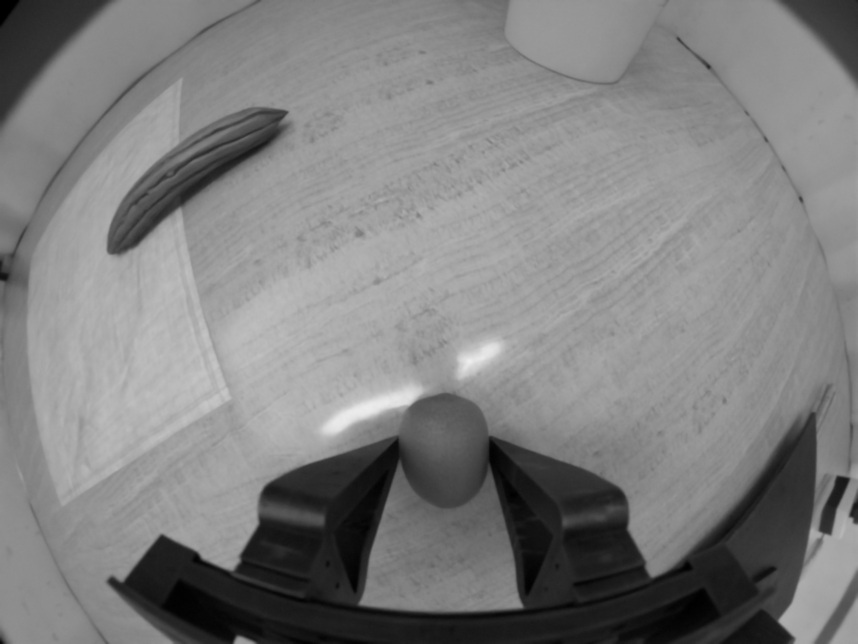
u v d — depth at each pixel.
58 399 0.146
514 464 0.096
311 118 0.176
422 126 0.174
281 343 0.157
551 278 0.163
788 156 0.173
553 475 0.080
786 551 0.110
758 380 0.157
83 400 0.147
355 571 0.078
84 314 0.157
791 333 0.162
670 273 0.165
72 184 0.178
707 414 0.154
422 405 0.121
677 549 0.142
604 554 0.051
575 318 0.160
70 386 0.148
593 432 0.153
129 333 0.156
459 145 0.172
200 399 0.152
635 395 0.156
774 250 0.171
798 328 0.163
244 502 0.146
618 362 0.158
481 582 0.142
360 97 0.178
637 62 0.194
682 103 0.188
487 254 0.164
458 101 0.178
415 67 0.182
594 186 0.171
